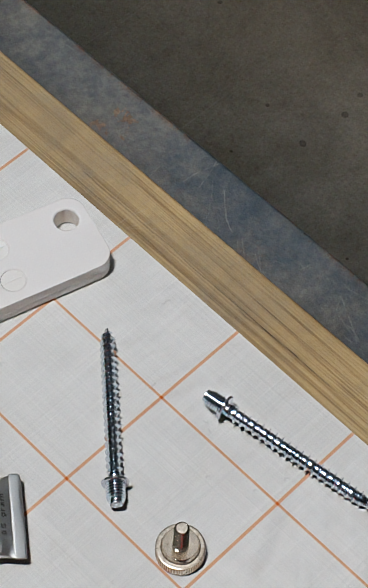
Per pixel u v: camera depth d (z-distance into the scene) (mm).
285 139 1854
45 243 703
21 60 798
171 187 762
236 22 1942
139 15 1942
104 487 652
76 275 695
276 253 745
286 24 1943
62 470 659
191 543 635
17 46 803
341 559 644
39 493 654
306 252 746
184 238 721
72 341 691
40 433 668
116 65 1901
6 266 696
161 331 695
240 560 642
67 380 681
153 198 732
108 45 1916
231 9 1952
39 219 709
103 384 676
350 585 638
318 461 666
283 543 647
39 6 1943
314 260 744
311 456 667
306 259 744
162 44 1920
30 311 698
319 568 642
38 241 703
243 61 1911
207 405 671
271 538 647
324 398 682
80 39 1919
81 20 1934
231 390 681
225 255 717
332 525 651
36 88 762
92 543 643
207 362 688
